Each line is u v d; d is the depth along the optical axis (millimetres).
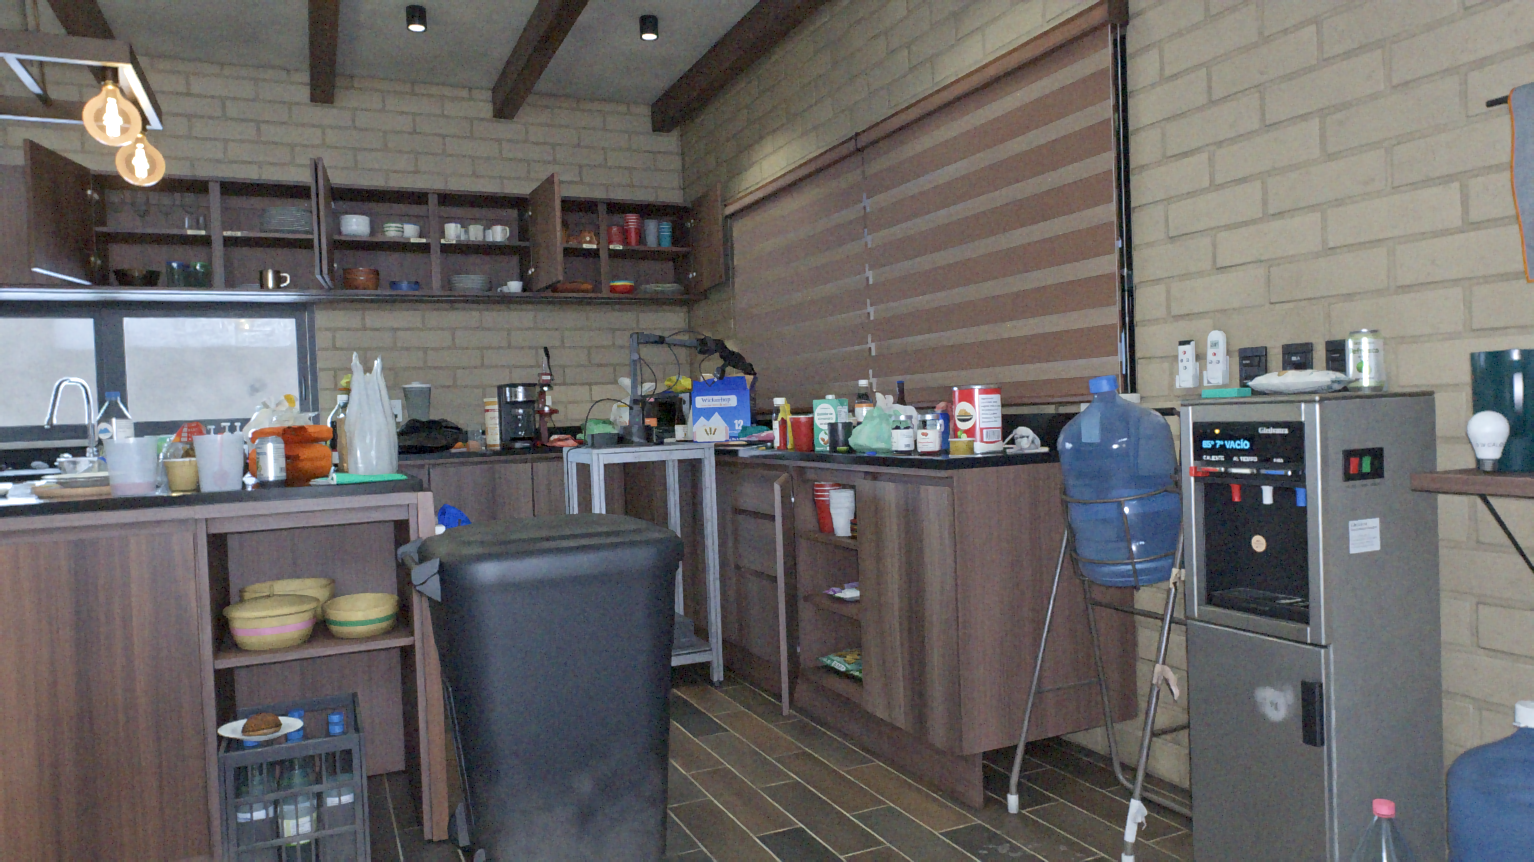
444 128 5386
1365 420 1870
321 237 4367
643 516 4908
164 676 2260
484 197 5198
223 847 2179
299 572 2916
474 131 5451
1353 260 2172
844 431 3112
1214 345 2487
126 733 2230
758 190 4788
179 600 2272
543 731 2127
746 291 5045
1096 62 2770
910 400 3709
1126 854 2194
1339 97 2184
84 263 4326
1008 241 3151
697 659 3819
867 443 2993
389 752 3022
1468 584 1984
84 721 2197
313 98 5045
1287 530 2024
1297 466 1885
